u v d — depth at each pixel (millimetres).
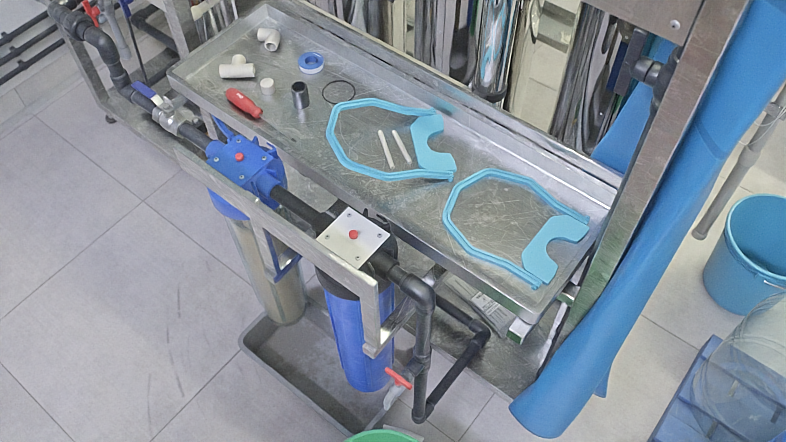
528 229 1198
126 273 1943
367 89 1400
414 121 1348
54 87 2360
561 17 2009
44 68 2289
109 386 1749
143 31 2541
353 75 1424
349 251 1063
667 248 894
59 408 1715
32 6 2134
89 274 1943
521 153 1281
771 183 2102
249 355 1688
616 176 1177
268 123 1349
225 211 1194
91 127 2271
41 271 1950
